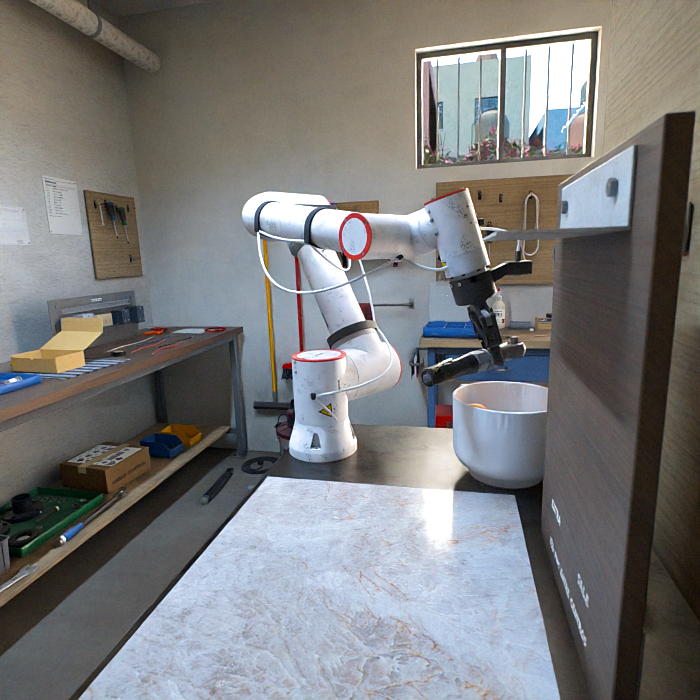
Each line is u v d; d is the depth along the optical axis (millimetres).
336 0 2517
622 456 365
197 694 461
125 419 2900
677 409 615
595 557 432
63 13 2131
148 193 2974
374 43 2518
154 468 2448
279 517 772
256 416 3118
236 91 2728
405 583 608
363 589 600
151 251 3049
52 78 2348
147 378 3102
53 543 1788
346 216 817
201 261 2986
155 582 1901
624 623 367
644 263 326
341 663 491
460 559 652
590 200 453
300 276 2863
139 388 3025
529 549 670
